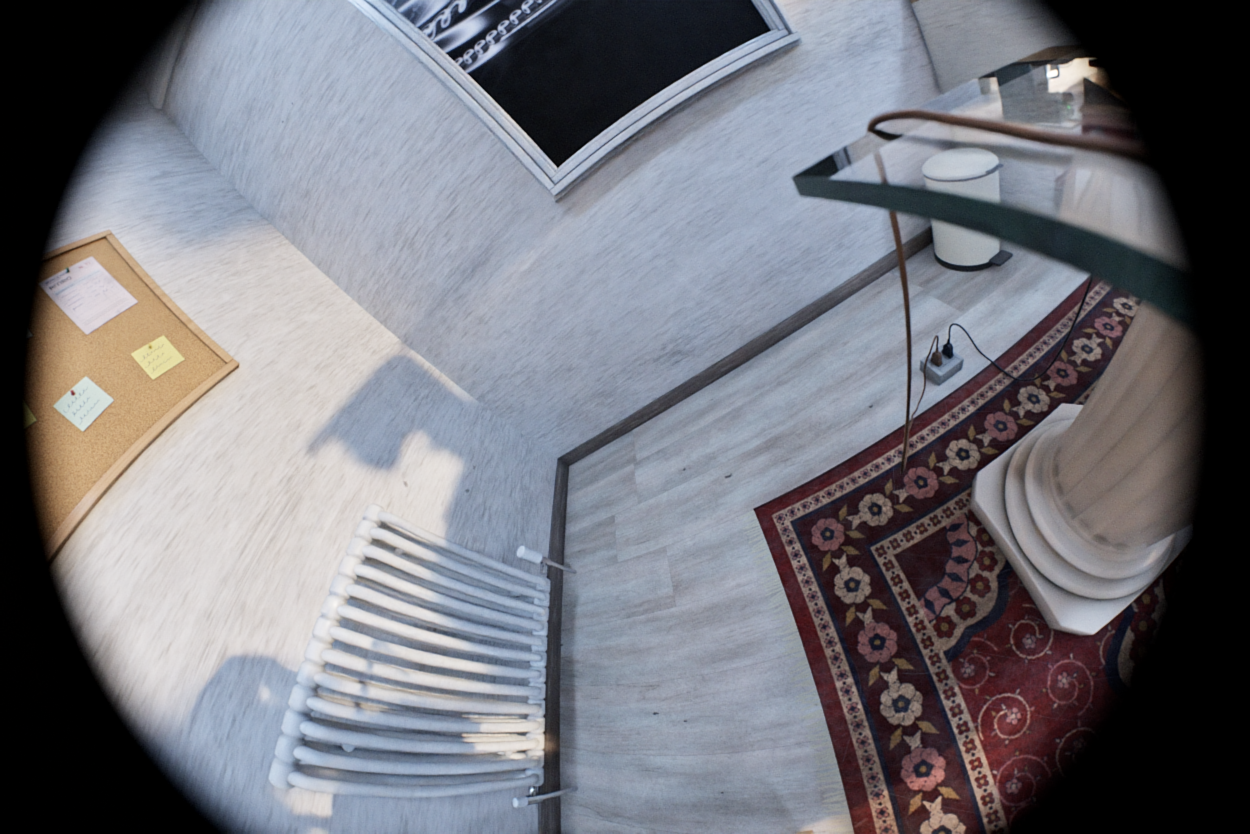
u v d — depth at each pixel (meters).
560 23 0.433
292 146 0.489
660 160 0.694
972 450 0.441
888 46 0.392
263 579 0.334
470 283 0.883
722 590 0.668
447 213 0.736
